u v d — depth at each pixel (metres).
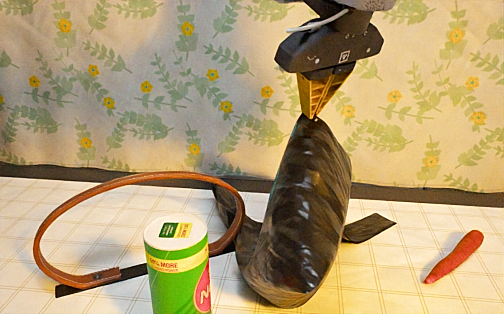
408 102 0.832
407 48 0.791
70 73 0.890
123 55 0.852
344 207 0.546
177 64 0.857
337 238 0.493
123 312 0.571
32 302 0.586
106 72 0.873
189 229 0.440
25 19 0.856
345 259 0.679
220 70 0.848
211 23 0.809
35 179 0.922
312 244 0.467
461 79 0.807
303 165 0.536
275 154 0.909
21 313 0.567
